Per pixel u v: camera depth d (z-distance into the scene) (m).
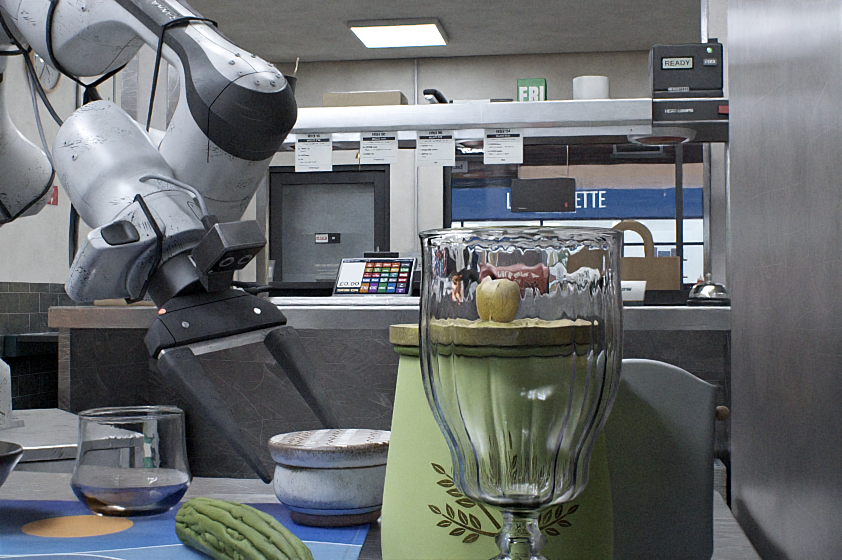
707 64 2.257
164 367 0.827
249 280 8.482
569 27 7.373
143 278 0.894
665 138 2.310
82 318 2.307
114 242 0.849
